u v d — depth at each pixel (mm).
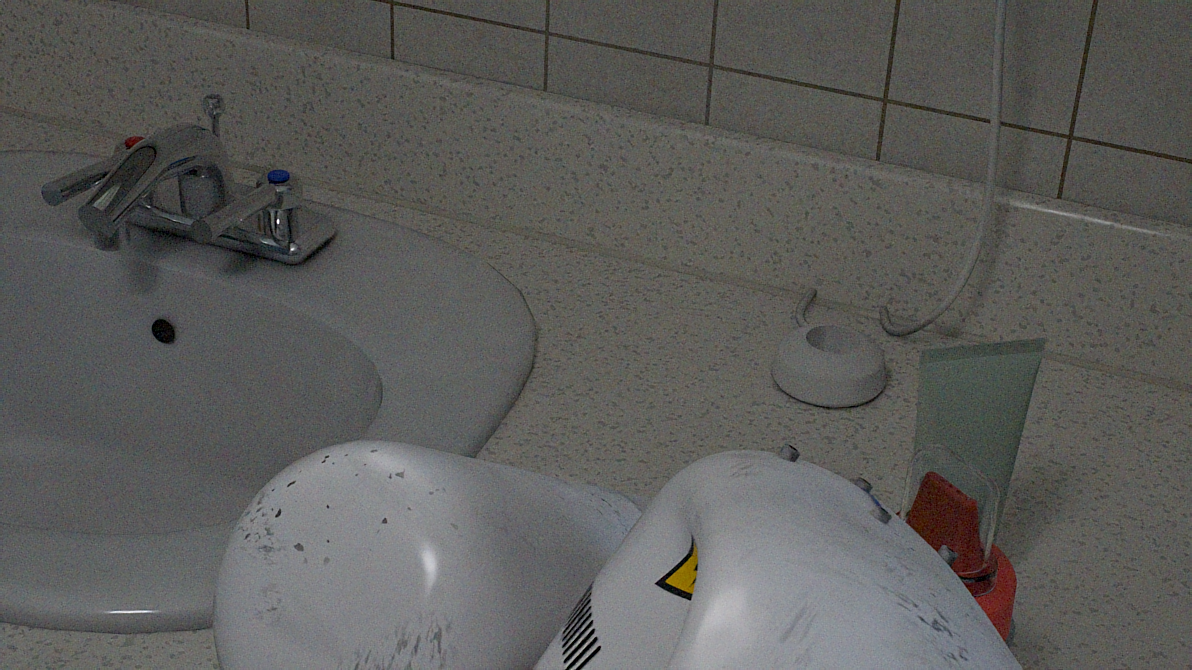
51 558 908
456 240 1226
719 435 1046
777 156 1141
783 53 1129
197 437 1199
